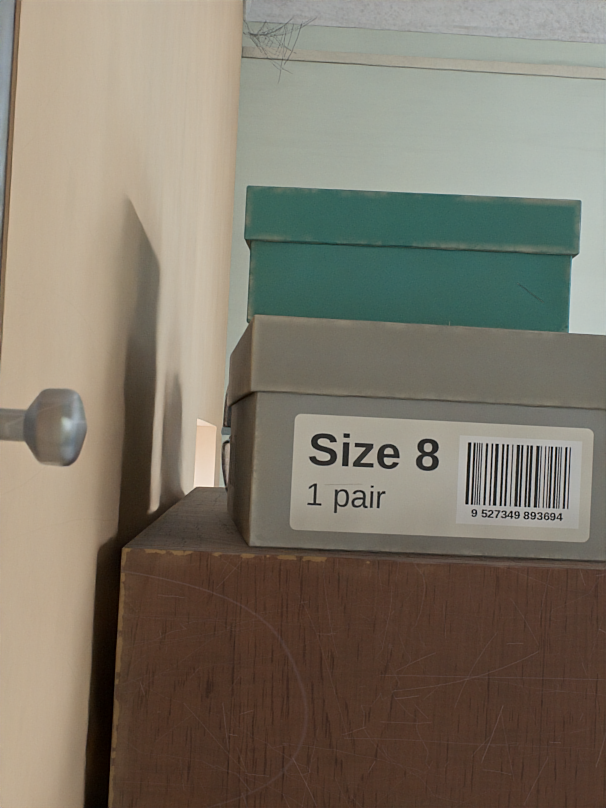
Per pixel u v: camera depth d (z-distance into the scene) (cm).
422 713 59.1
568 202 66.6
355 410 63.0
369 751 58.9
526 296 66.8
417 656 59.1
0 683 37.3
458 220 66.7
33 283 39.4
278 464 62.5
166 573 58.8
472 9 301.7
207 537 67.1
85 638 57.1
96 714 63.1
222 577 58.9
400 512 63.0
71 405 25.4
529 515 63.6
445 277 67.0
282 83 301.8
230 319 299.8
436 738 59.1
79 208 48.4
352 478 62.9
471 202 66.7
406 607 59.2
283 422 62.6
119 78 59.2
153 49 75.5
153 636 58.7
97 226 54.0
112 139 57.7
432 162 302.7
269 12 300.8
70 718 53.3
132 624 58.7
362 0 300.4
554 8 301.4
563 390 63.6
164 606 58.7
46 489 43.9
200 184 139.4
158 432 95.4
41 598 44.0
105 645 65.7
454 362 63.1
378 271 67.1
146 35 70.9
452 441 63.4
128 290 68.1
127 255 66.7
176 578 58.8
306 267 67.2
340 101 302.2
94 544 58.7
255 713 58.8
